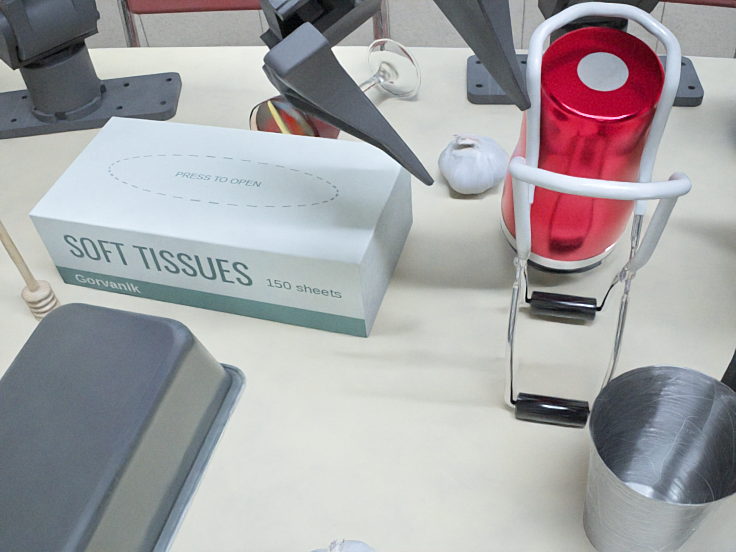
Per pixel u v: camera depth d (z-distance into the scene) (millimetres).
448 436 452
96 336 439
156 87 721
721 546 390
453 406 466
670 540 350
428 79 711
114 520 378
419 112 676
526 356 487
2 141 703
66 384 417
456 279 537
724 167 596
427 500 425
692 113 648
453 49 745
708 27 1669
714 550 389
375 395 477
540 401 445
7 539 355
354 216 483
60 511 363
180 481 437
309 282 480
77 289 560
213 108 707
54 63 658
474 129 653
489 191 597
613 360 417
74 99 685
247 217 491
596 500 360
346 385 483
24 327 539
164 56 782
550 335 497
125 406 404
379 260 499
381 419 464
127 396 408
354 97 309
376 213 484
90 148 558
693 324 493
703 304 503
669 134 630
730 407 344
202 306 534
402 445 451
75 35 639
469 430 454
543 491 423
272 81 333
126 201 512
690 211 565
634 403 371
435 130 656
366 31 1824
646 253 336
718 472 360
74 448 388
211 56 773
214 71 752
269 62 268
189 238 483
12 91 743
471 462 439
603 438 379
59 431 396
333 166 519
